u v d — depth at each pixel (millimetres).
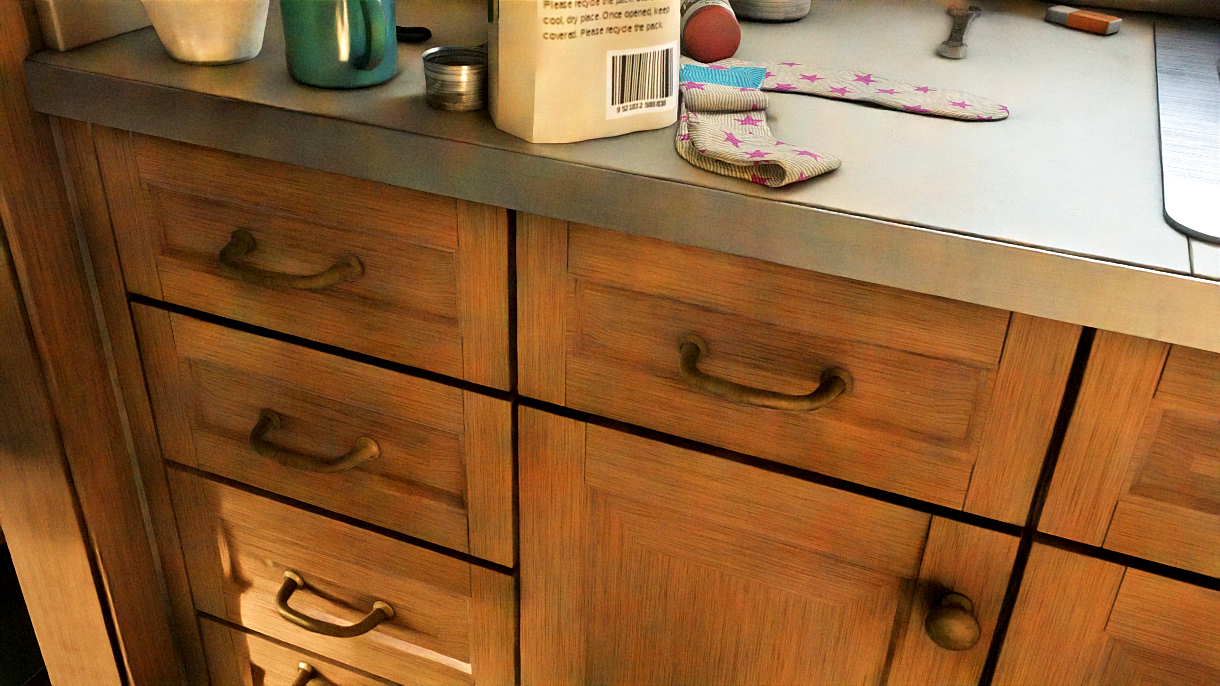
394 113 728
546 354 767
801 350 692
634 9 669
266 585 1034
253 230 825
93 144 845
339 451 904
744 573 794
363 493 911
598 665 909
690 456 760
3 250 839
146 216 858
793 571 778
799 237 630
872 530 730
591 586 865
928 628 712
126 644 1053
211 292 869
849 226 615
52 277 872
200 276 866
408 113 730
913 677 774
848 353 682
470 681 973
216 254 859
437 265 775
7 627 1405
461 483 871
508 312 764
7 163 811
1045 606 705
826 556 765
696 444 763
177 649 1146
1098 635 700
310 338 851
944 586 728
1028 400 644
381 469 900
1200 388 602
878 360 677
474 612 927
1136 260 570
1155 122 766
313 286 774
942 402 669
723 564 798
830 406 707
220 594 1060
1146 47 940
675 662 862
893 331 657
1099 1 1056
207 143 771
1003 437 661
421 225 757
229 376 919
